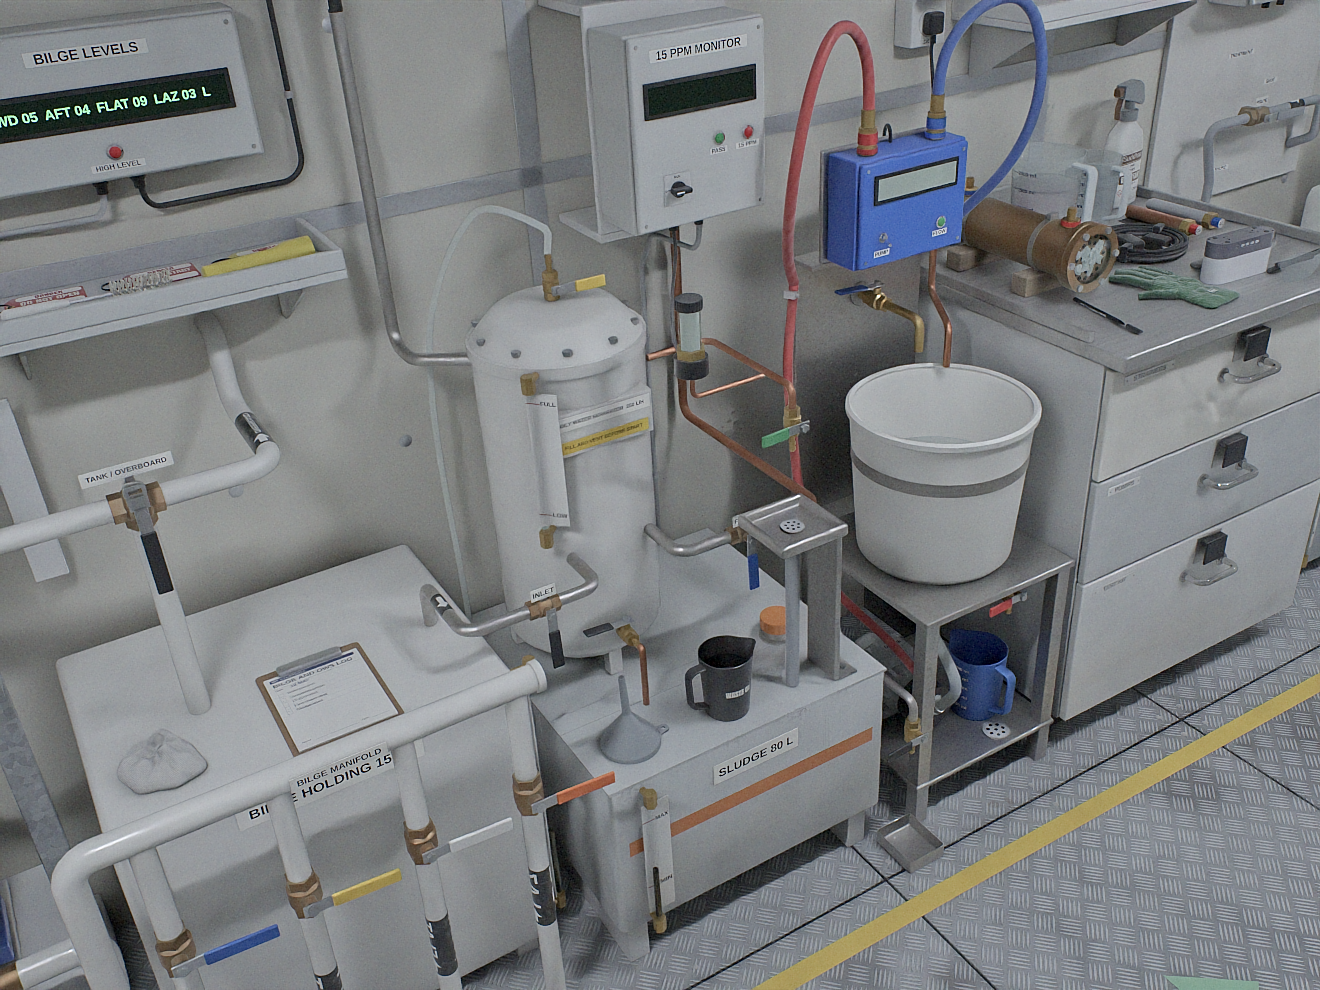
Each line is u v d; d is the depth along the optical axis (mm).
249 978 1878
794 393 1875
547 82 2070
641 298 2326
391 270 2064
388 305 2033
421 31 1930
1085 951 2151
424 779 1895
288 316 1969
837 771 2229
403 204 2025
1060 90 2681
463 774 1932
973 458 2112
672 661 2230
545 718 2116
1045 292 2378
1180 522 2447
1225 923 2188
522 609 1893
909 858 2347
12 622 1982
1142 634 2547
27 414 1864
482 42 1987
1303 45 3008
